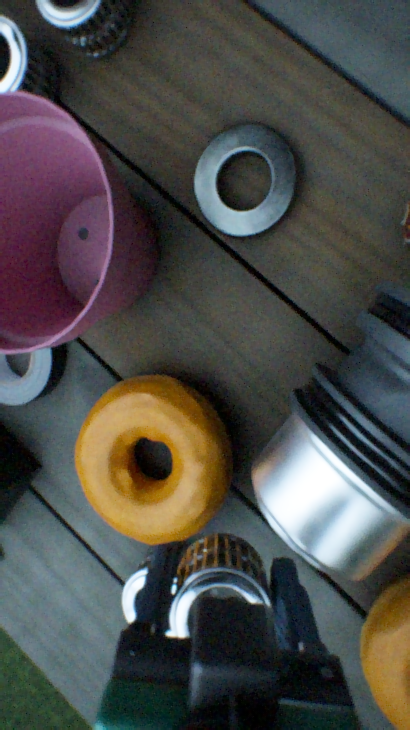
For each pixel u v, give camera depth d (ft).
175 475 0.869
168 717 0.407
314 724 0.414
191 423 0.835
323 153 0.831
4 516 1.089
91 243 0.963
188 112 0.890
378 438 0.578
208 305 0.920
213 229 0.902
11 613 1.141
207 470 0.832
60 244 0.984
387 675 0.782
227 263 0.900
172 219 0.922
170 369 0.957
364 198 0.820
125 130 0.929
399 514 0.599
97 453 0.889
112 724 0.399
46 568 1.097
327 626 0.922
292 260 0.866
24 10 0.962
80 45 0.891
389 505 0.595
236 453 0.936
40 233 0.934
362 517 0.616
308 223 0.851
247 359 0.910
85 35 0.847
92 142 0.606
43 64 0.901
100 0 0.797
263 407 0.911
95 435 0.886
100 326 0.991
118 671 0.453
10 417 1.080
